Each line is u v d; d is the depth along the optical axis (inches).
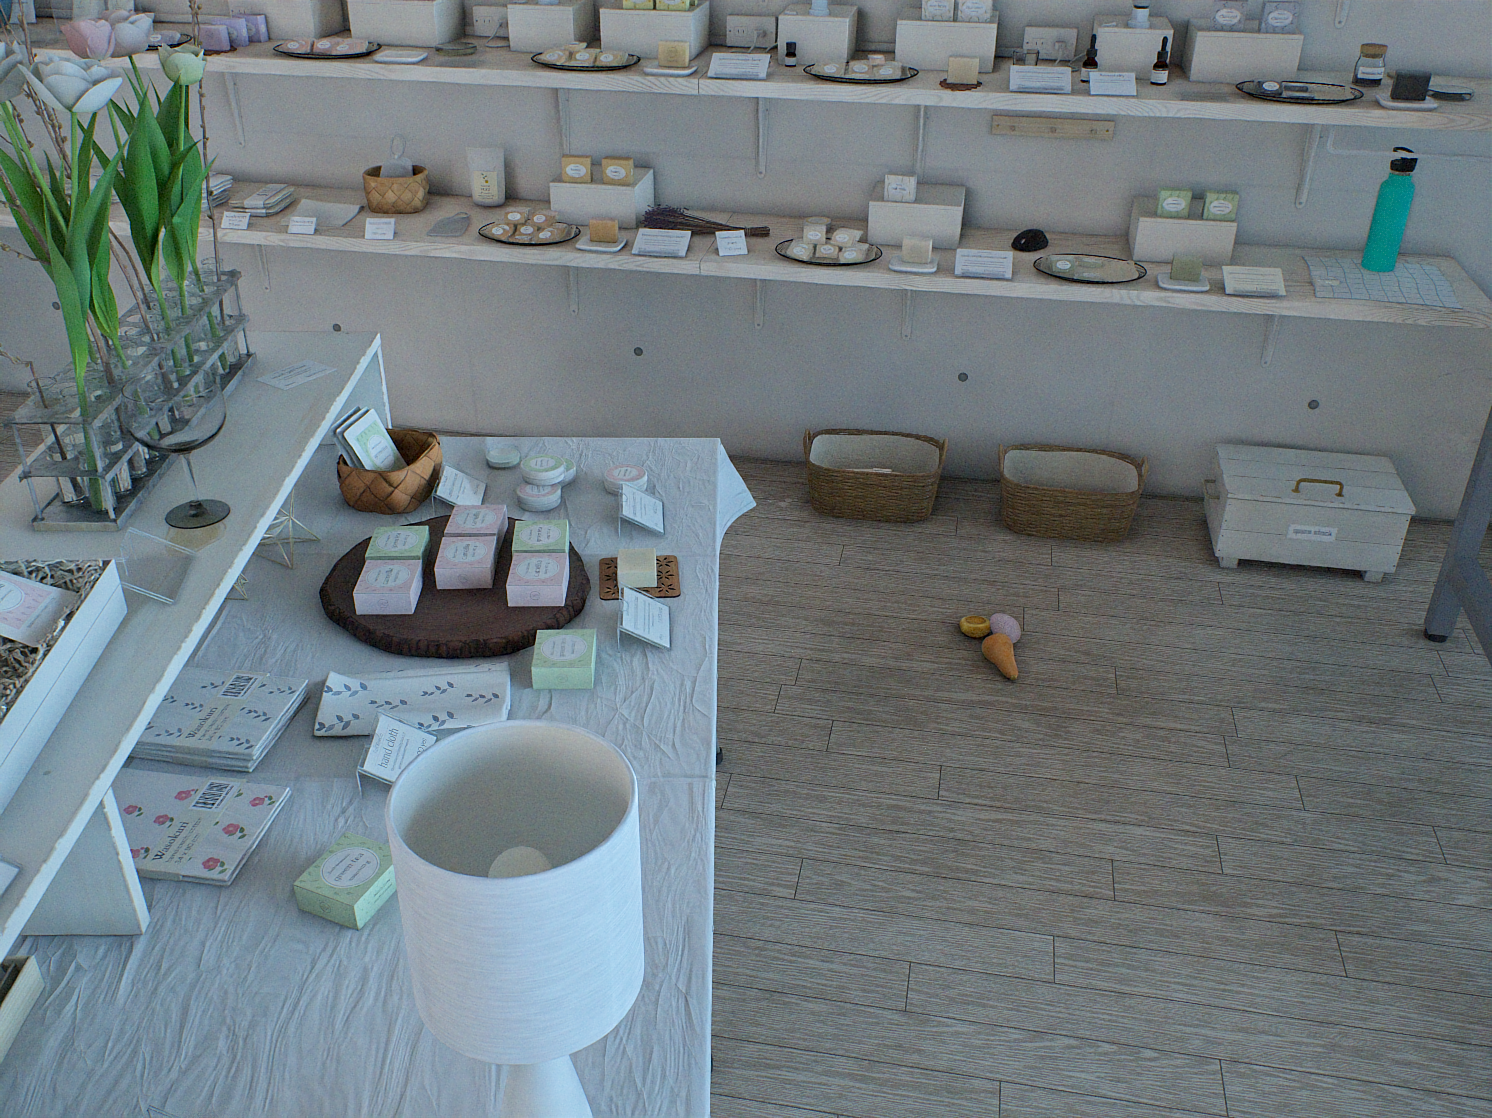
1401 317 115.22
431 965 33.68
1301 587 129.00
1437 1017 84.46
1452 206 125.47
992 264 121.51
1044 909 92.21
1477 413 134.57
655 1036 47.85
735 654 118.47
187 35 129.69
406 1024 48.21
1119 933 90.36
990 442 145.83
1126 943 89.59
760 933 90.10
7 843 45.01
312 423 73.93
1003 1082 80.01
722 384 148.29
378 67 120.89
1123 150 128.39
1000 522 139.69
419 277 148.65
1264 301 116.68
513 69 119.28
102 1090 45.72
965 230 133.47
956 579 129.76
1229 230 122.45
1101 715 111.23
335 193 143.12
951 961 88.11
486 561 71.76
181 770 60.26
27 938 51.60
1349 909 92.44
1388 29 119.22
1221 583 129.52
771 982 86.47
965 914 91.75
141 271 154.76
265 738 60.88
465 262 146.73
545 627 68.95
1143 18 116.03
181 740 60.48
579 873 32.13
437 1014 34.63
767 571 130.77
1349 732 109.52
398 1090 45.81
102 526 63.19
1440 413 135.26
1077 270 122.59
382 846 54.19
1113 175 129.70
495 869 35.08
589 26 129.55
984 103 112.85
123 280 155.80
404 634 68.07
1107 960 88.29
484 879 31.43
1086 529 135.51
